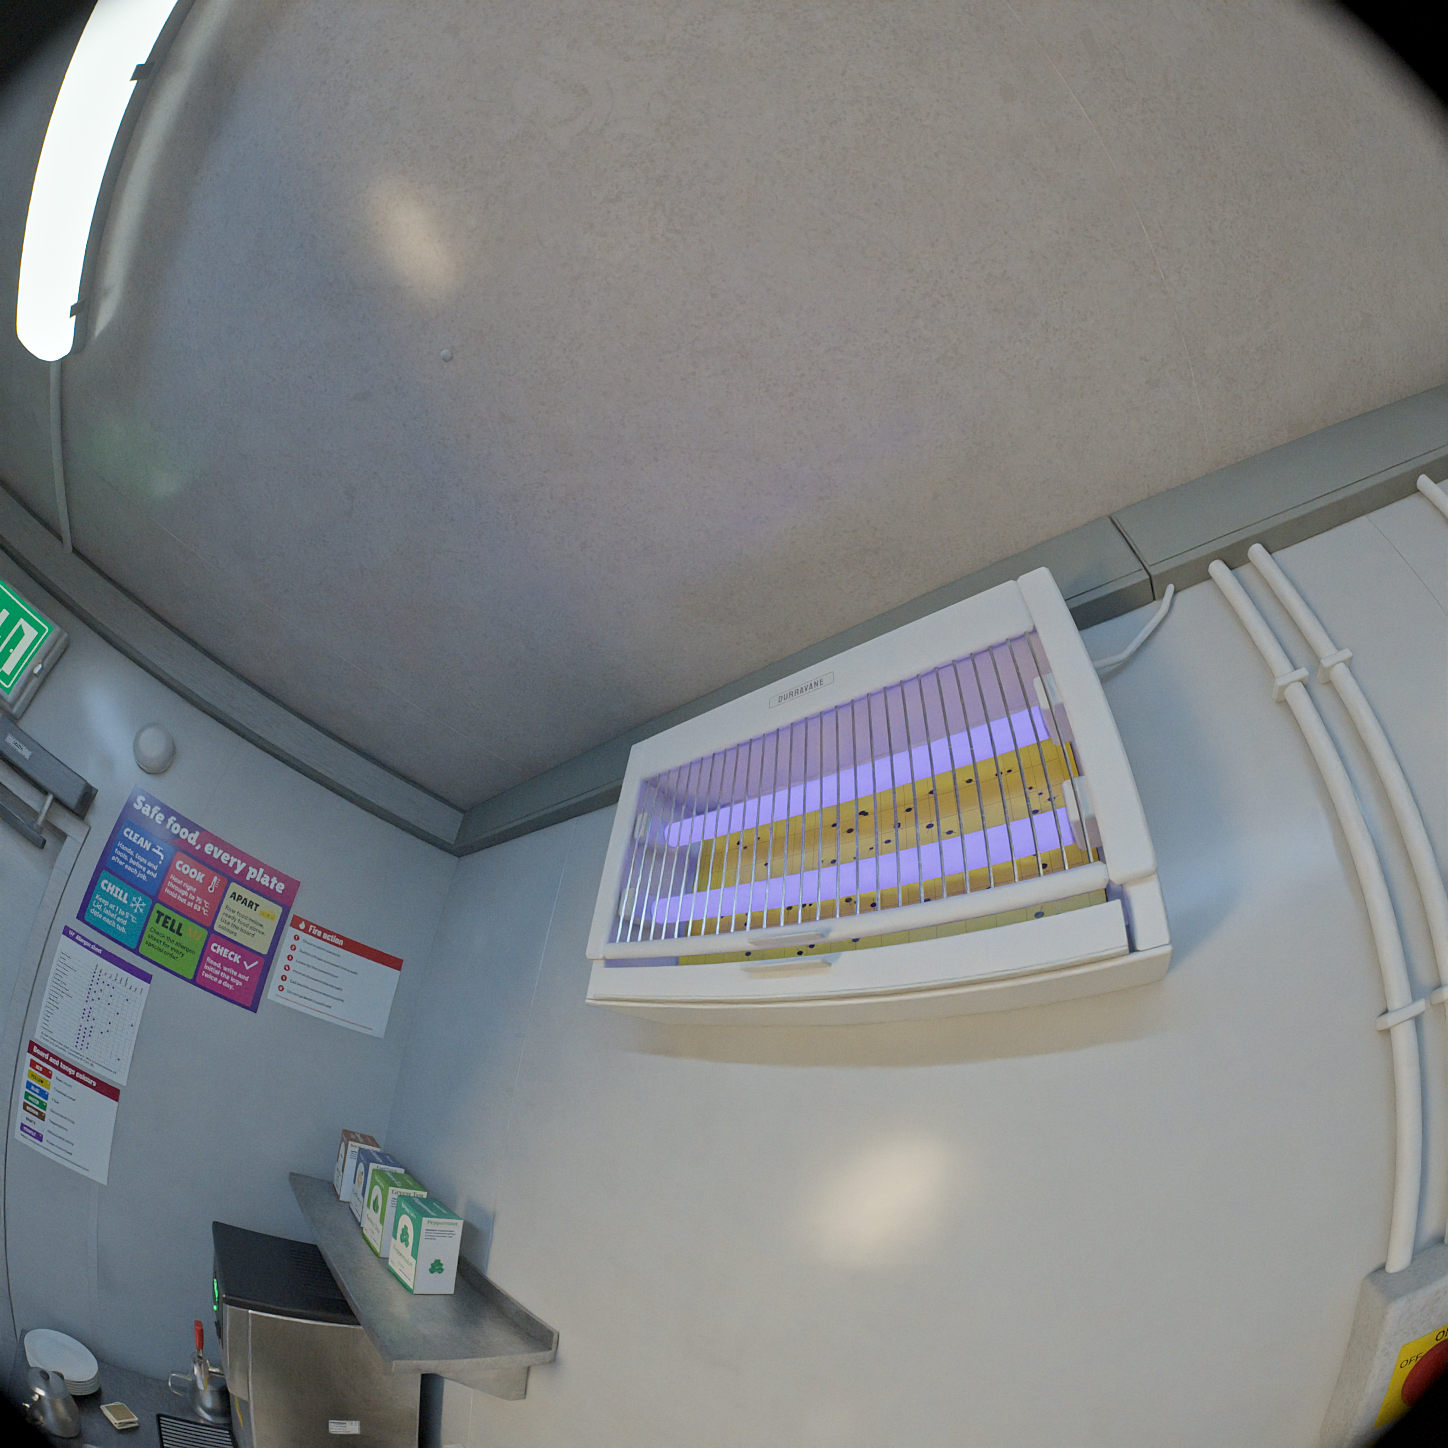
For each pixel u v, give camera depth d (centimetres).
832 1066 41.4
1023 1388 14.3
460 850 117.5
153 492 50.2
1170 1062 24.0
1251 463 33.4
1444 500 15.0
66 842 51.4
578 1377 31.4
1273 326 22.3
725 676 75.4
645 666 75.5
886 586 59.3
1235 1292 10.2
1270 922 23.3
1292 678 26.6
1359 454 22.9
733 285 34.8
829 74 18.4
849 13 13.4
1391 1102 9.7
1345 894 19.4
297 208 24.5
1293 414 27.9
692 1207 40.4
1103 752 28.4
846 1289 27.7
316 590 67.8
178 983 63.0
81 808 55.0
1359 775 21.2
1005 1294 20.9
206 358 35.5
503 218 29.6
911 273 31.6
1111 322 29.8
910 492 49.1
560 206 29.1
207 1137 54.0
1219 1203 15.5
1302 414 27.3
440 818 118.4
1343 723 23.4
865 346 37.8
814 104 20.9
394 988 98.5
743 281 34.5
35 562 48.5
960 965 28.5
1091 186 20.6
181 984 63.4
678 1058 52.3
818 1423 19.2
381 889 104.8
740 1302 31.2
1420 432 16.1
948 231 27.9
